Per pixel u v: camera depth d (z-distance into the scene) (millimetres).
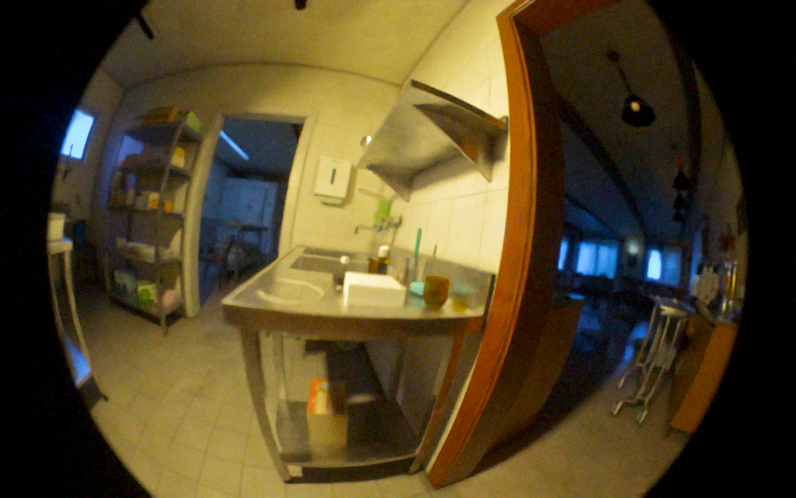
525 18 413
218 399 731
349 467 614
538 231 480
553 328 734
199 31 573
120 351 429
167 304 1087
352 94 1760
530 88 453
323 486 468
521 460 617
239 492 255
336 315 432
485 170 622
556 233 514
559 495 276
